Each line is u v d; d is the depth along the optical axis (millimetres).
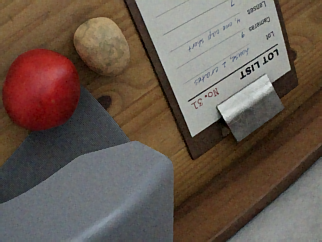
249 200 414
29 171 353
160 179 121
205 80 410
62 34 330
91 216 94
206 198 443
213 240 397
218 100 426
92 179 110
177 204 452
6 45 310
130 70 371
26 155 347
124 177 114
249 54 426
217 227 404
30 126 297
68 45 335
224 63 414
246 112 436
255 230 407
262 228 405
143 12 353
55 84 285
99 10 338
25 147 344
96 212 96
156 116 401
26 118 289
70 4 324
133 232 105
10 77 287
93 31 301
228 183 447
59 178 108
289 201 417
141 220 109
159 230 127
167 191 129
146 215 112
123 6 347
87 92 357
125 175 115
